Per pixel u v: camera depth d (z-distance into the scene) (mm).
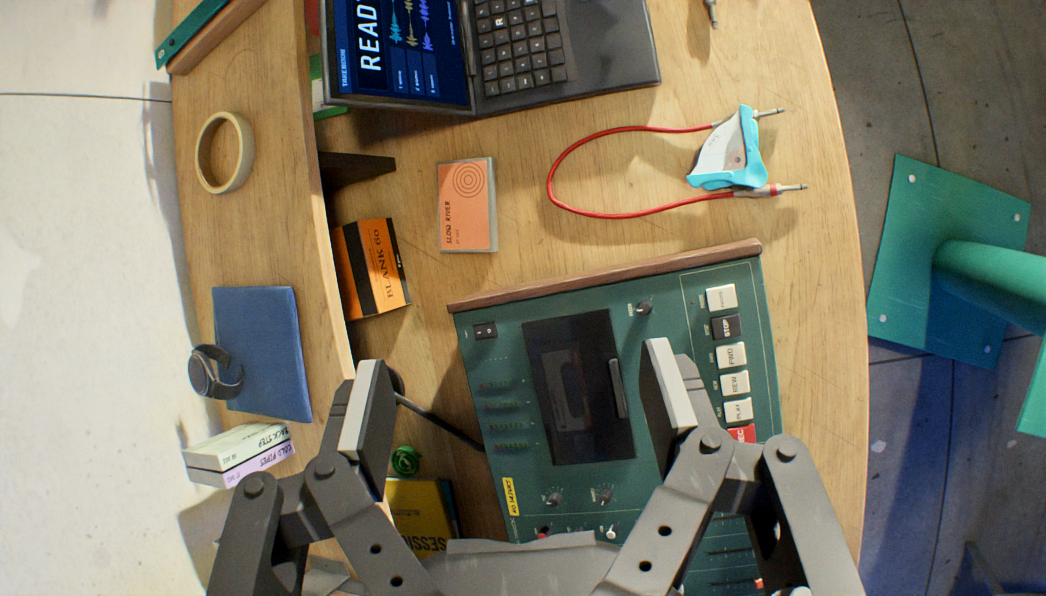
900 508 1210
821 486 111
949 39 1000
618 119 612
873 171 1144
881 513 1233
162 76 581
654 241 619
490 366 619
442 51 599
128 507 479
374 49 517
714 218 592
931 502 1173
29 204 405
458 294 713
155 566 491
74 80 451
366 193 740
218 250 585
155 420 543
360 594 556
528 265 675
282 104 523
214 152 568
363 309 677
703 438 126
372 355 775
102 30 481
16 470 354
